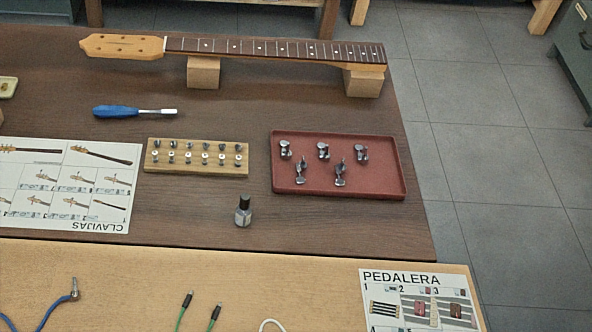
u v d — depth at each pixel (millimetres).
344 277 989
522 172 2257
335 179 1129
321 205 1090
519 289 1913
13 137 1182
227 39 1286
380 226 1062
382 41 2792
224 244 1026
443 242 2028
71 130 1201
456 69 2667
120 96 1274
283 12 2930
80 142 1178
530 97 2552
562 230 2078
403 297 966
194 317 932
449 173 2242
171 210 1072
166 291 961
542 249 2021
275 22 2871
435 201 2148
